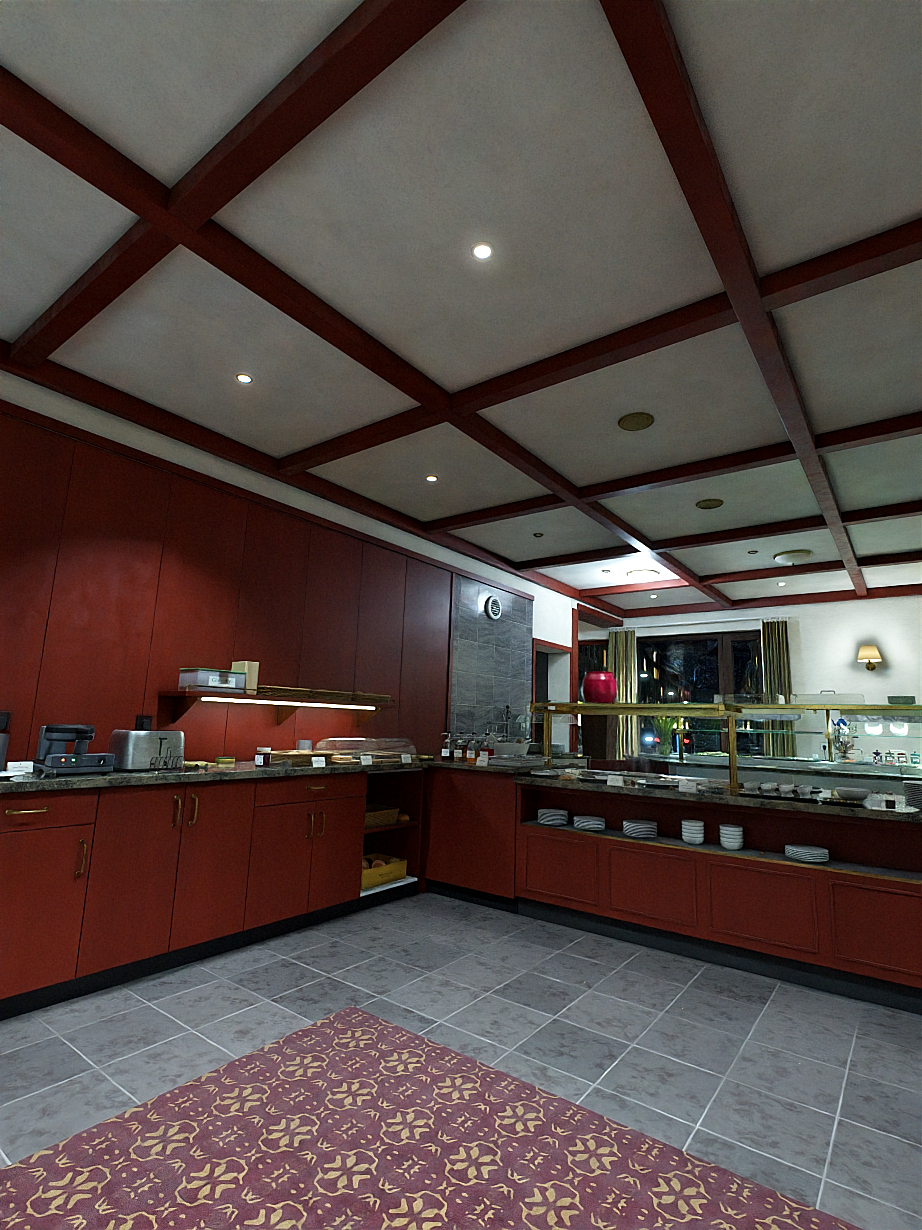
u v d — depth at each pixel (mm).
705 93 1642
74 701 3035
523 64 1585
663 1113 1866
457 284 2394
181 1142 1668
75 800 2487
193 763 3334
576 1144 1714
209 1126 1737
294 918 3363
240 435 3748
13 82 1645
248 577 3896
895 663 6856
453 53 1564
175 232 2065
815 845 3049
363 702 4219
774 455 3614
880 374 2893
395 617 4984
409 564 5176
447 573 5597
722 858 3102
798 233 2093
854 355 2755
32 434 2974
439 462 4044
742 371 2908
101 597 3174
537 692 7709
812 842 3058
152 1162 1589
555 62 1578
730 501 4557
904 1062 2200
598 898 3453
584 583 7318
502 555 6222
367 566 4769
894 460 3788
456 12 1473
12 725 2818
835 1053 2249
